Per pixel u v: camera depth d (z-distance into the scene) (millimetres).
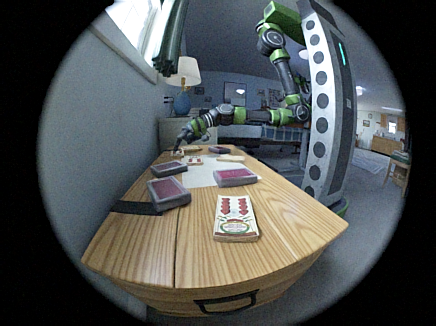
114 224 137
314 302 167
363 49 731
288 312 167
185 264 106
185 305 128
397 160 570
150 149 698
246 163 478
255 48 2024
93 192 204
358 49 824
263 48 458
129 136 434
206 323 157
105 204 245
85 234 131
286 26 364
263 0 710
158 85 765
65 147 120
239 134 1560
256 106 3994
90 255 65
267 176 361
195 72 768
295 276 172
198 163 438
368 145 4034
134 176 469
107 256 79
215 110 491
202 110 860
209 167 427
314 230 145
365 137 4407
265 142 1653
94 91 192
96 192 216
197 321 162
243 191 280
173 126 831
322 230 140
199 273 96
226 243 143
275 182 321
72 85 108
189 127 473
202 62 2807
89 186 192
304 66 2363
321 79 339
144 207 196
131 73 370
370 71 1140
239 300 155
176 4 354
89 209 174
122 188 359
